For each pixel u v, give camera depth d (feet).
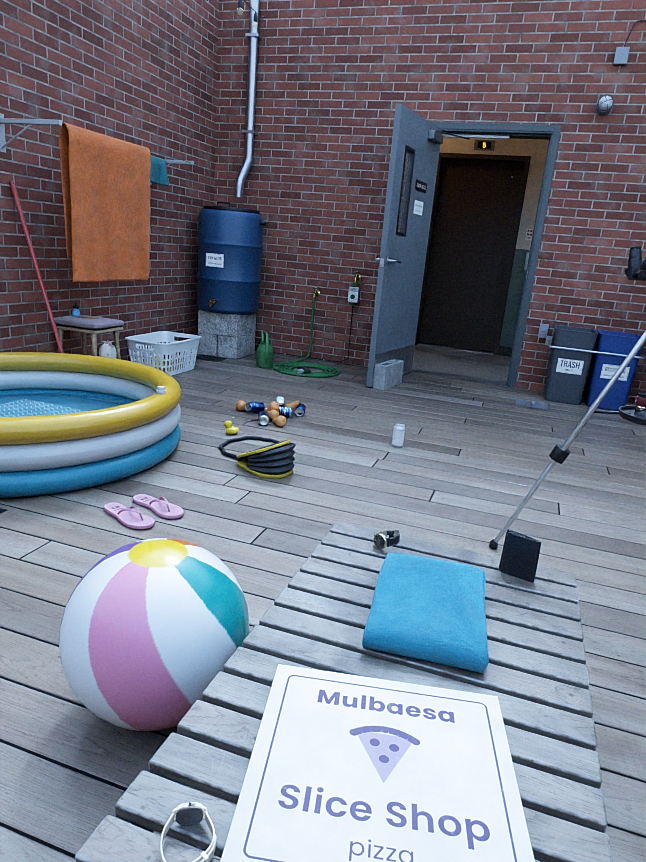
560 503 9.162
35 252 12.546
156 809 2.575
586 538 8.046
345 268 18.127
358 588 4.395
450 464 10.470
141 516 7.353
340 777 2.632
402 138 14.189
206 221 17.006
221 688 3.300
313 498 8.555
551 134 15.652
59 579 6.065
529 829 2.633
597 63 14.868
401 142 14.187
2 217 11.637
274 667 3.500
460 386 16.986
